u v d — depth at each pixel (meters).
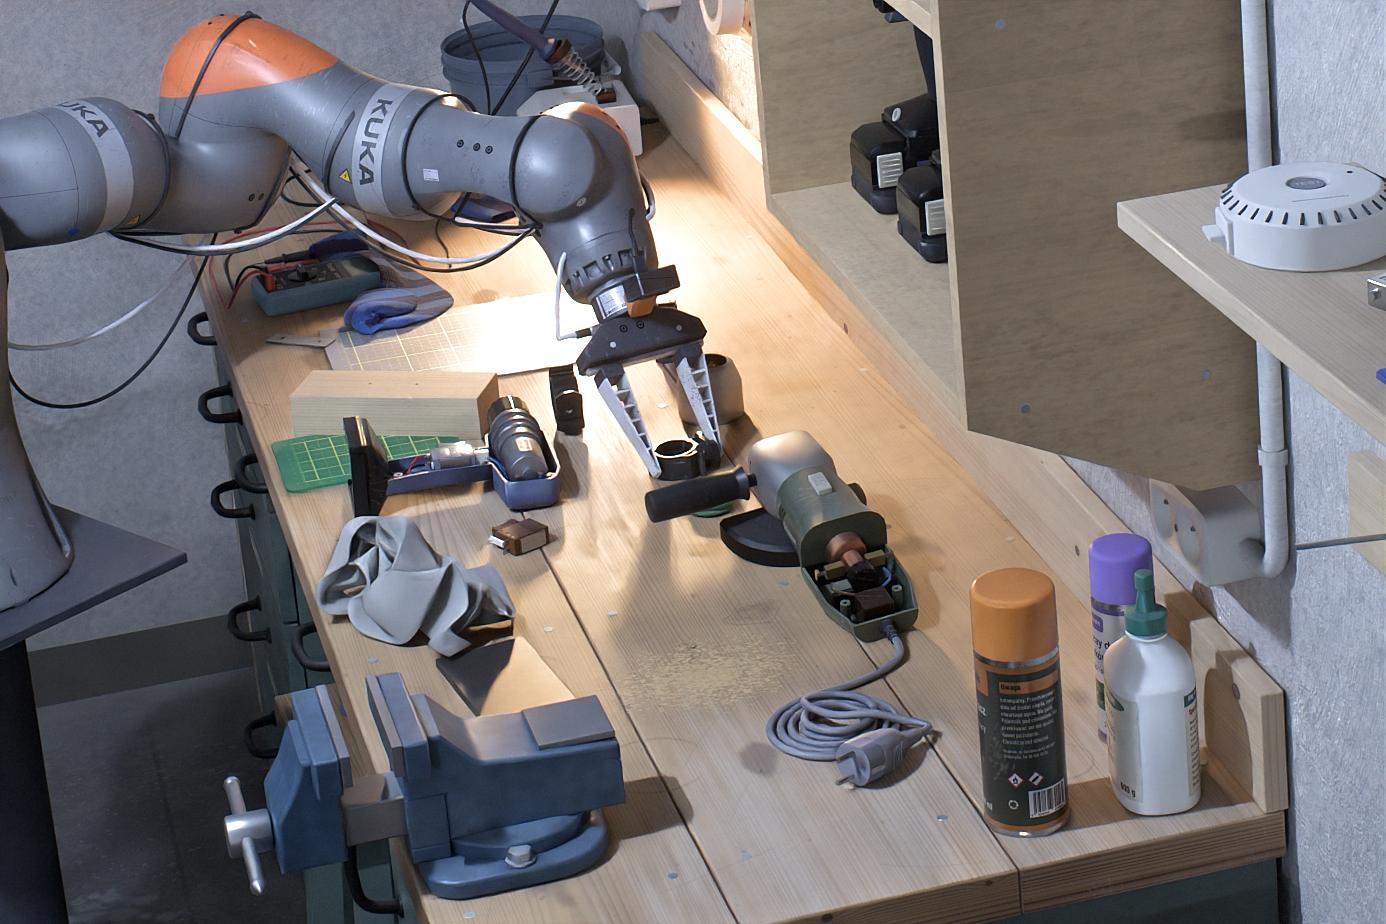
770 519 3.086
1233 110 2.432
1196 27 2.409
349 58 4.787
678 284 3.259
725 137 4.015
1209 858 2.569
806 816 2.627
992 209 2.401
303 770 2.531
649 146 4.275
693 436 3.367
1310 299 2.037
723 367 3.384
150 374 4.822
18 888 3.350
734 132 3.976
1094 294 2.438
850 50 2.908
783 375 3.502
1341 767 2.472
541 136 3.309
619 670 2.891
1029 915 2.551
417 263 3.924
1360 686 2.413
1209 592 2.690
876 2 2.685
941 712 2.771
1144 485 2.805
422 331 3.702
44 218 3.311
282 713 3.606
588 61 4.501
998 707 2.544
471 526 3.202
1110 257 2.435
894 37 2.916
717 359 3.427
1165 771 2.571
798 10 2.887
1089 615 2.918
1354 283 2.057
